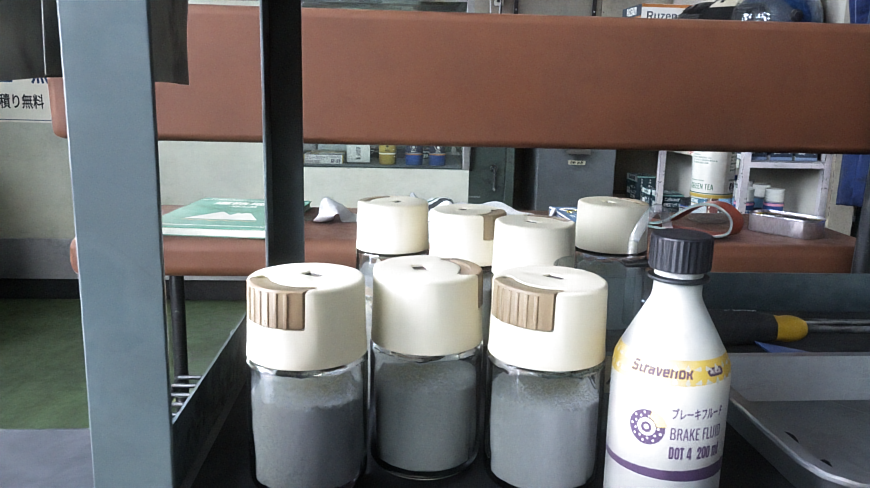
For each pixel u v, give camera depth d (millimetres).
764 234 1125
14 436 538
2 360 1738
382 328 374
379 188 2177
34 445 526
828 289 705
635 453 345
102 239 265
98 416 278
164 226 1012
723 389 338
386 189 2179
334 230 1075
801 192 2649
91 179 260
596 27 942
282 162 656
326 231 1066
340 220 1153
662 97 969
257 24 920
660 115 975
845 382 496
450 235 546
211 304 2203
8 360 1738
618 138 980
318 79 940
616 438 354
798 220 1095
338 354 348
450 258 409
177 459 373
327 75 940
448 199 1133
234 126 950
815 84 976
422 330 363
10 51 378
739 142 990
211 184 2148
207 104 941
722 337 591
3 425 1419
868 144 1000
